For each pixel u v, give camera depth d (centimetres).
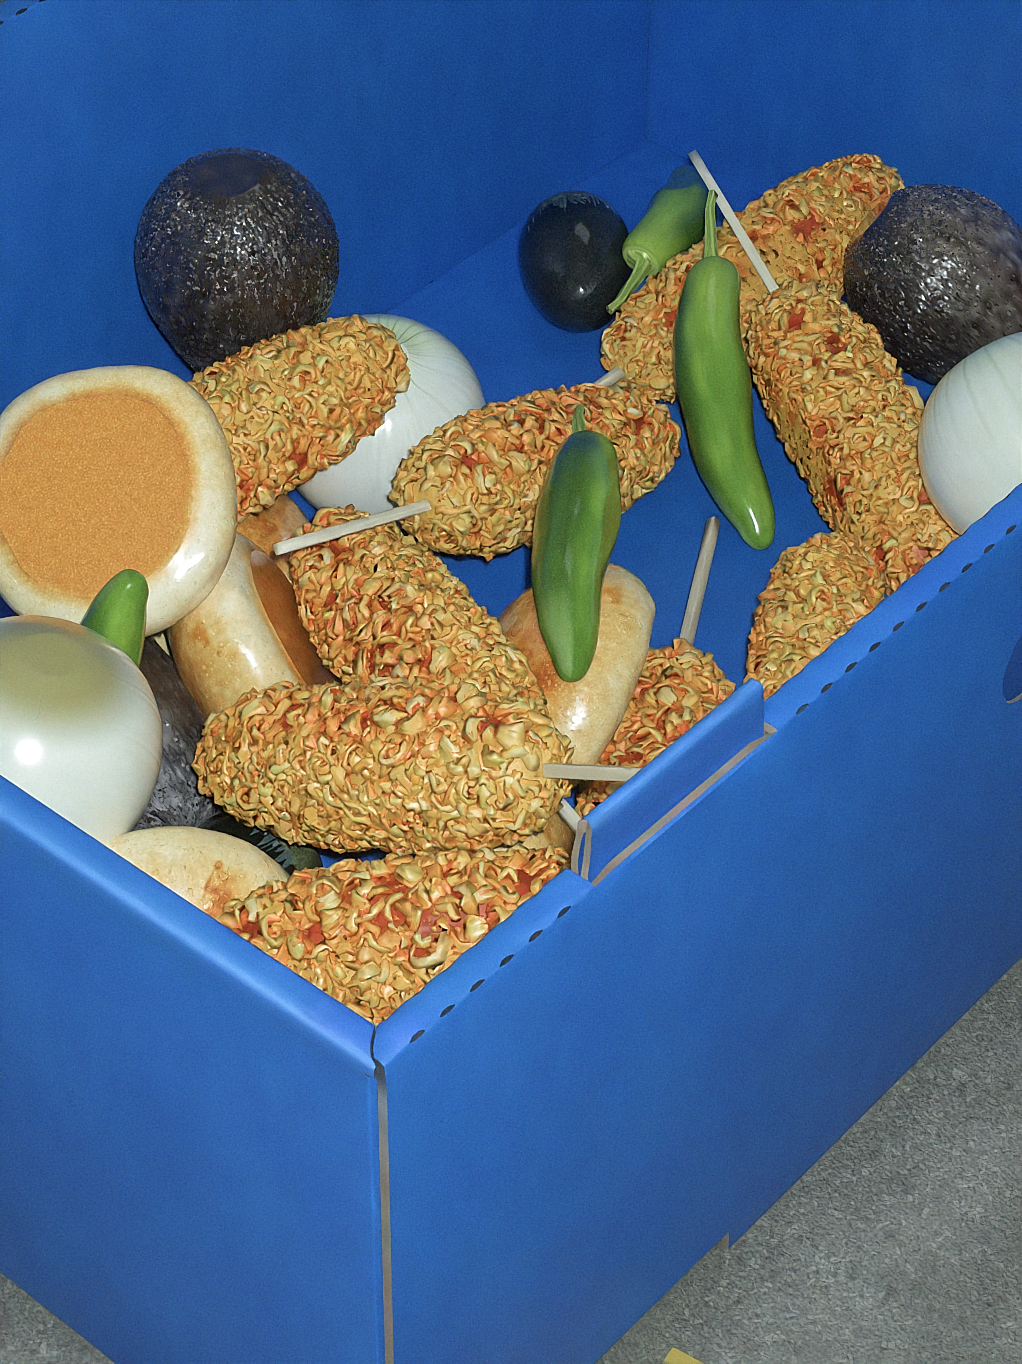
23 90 107.7
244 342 113.4
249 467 109.9
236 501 104.7
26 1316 95.1
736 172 136.9
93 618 100.1
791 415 119.0
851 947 91.9
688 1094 87.9
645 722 106.4
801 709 82.5
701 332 120.2
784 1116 94.6
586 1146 84.3
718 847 82.0
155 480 103.9
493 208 132.9
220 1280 85.0
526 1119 80.8
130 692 96.1
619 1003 81.7
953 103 126.7
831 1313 95.5
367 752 95.5
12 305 112.3
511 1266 84.4
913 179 130.3
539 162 134.0
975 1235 97.7
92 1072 83.0
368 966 91.6
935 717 88.9
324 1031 74.4
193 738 106.5
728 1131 91.6
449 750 93.3
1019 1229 97.8
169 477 103.9
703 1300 95.8
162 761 105.5
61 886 79.0
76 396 104.8
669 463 120.8
